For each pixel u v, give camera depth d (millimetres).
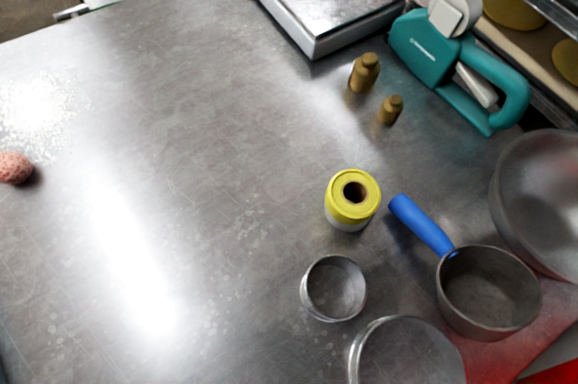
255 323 347
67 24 515
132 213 391
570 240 393
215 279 364
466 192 420
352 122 458
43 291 352
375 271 374
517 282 325
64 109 449
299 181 417
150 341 336
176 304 351
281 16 504
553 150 398
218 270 368
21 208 389
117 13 529
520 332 353
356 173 368
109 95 461
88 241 376
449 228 399
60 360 326
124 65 485
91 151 424
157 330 340
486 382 332
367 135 450
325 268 373
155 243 378
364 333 330
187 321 345
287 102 468
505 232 346
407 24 459
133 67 484
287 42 517
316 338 343
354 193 390
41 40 499
